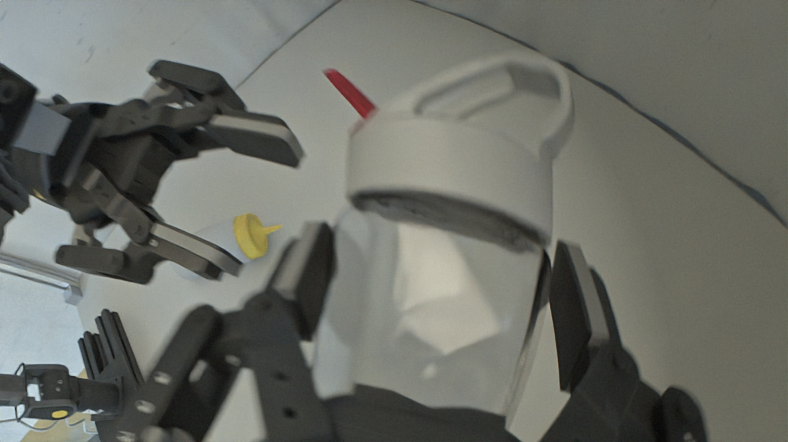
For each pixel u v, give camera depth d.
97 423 0.708
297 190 0.440
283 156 0.108
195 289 0.592
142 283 0.169
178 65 0.120
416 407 0.052
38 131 0.142
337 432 0.058
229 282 0.538
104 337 0.719
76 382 0.608
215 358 0.101
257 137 0.104
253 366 0.070
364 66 0.312
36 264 0.819
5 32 0.328
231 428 0.525
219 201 0.554
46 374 0.578
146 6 0.336
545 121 0.121
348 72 0.337
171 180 0.650
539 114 0.123
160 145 0.141
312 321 0.093
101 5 0.321
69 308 1.187
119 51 0.414
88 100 0.497
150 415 0.086
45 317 1.190
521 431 0.230
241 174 0.517
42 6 0.300
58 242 0.784
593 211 0.113
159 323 0.656
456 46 0.173
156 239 0.142
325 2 0.305
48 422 1.933
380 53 0.281
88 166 0.154
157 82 0.130
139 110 0.140
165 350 0.096
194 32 0.395
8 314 1.118
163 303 0.651
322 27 0.343
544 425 0.208
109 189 0.147
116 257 0.152
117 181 0.151
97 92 0.483
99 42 0.390
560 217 0.157
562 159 0.125
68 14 0.326
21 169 0.181
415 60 0.241
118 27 0.368
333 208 0.399
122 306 0.746
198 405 0.096
